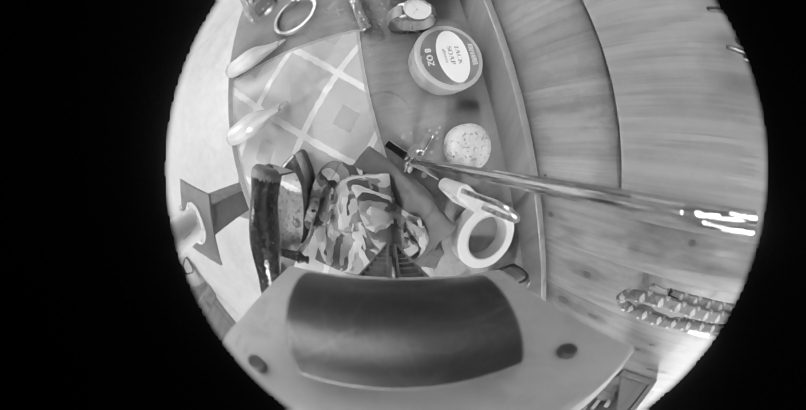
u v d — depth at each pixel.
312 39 0.163
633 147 0.155
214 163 0.400
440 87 0.234
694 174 0.092
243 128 0.110
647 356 0.116
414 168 0.264
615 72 0.143
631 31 0.104
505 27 0.254
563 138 0.256
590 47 0.167
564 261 0.323
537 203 0.311
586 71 0.186
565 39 0.188
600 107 0.191
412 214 0.247
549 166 0.295
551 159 0.287
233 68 0.081
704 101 0.064
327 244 0.188
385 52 0.223
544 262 0.349
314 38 0.164
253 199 0.076
